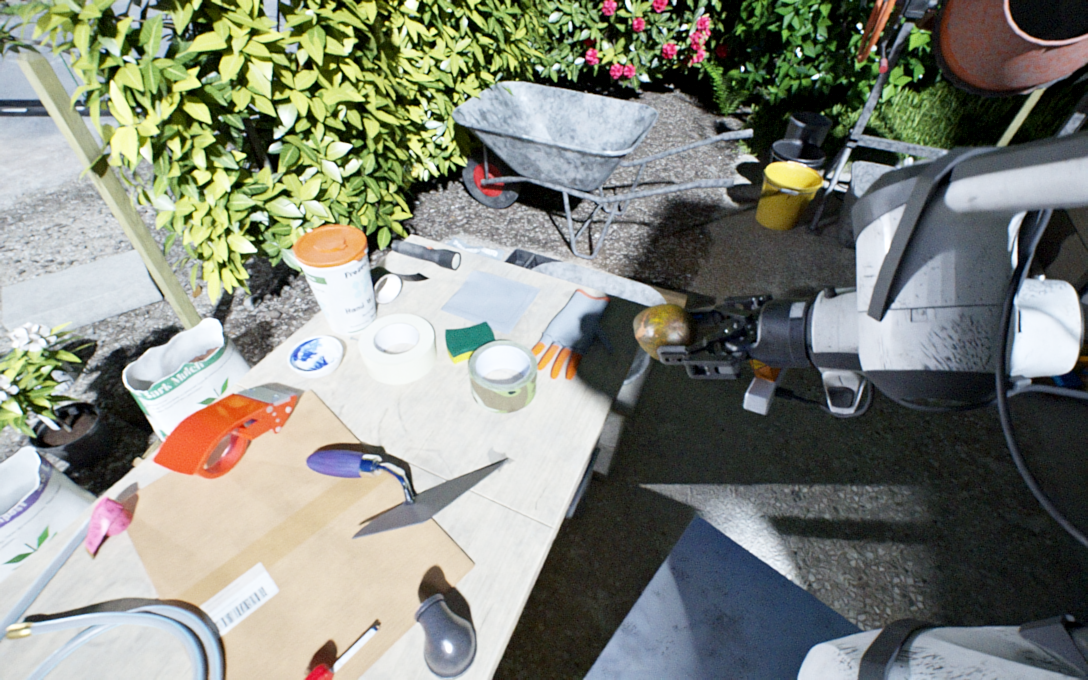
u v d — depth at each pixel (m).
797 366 0.527
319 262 0.822
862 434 1.862
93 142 1.492
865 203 0.388
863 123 2.636
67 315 2.110
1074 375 1.971
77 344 2.096
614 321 1.000
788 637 0.629
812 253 2.696
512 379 0.885
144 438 1.776
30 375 1.417
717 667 0.604
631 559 1.515
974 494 1.697
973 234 0.342
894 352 0.369
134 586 0.628
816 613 0.649
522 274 1.102
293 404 0.806
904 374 0.365
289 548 0.661
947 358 0.347
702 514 1.623
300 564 0.647
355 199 1.967
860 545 1.563
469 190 2.928
